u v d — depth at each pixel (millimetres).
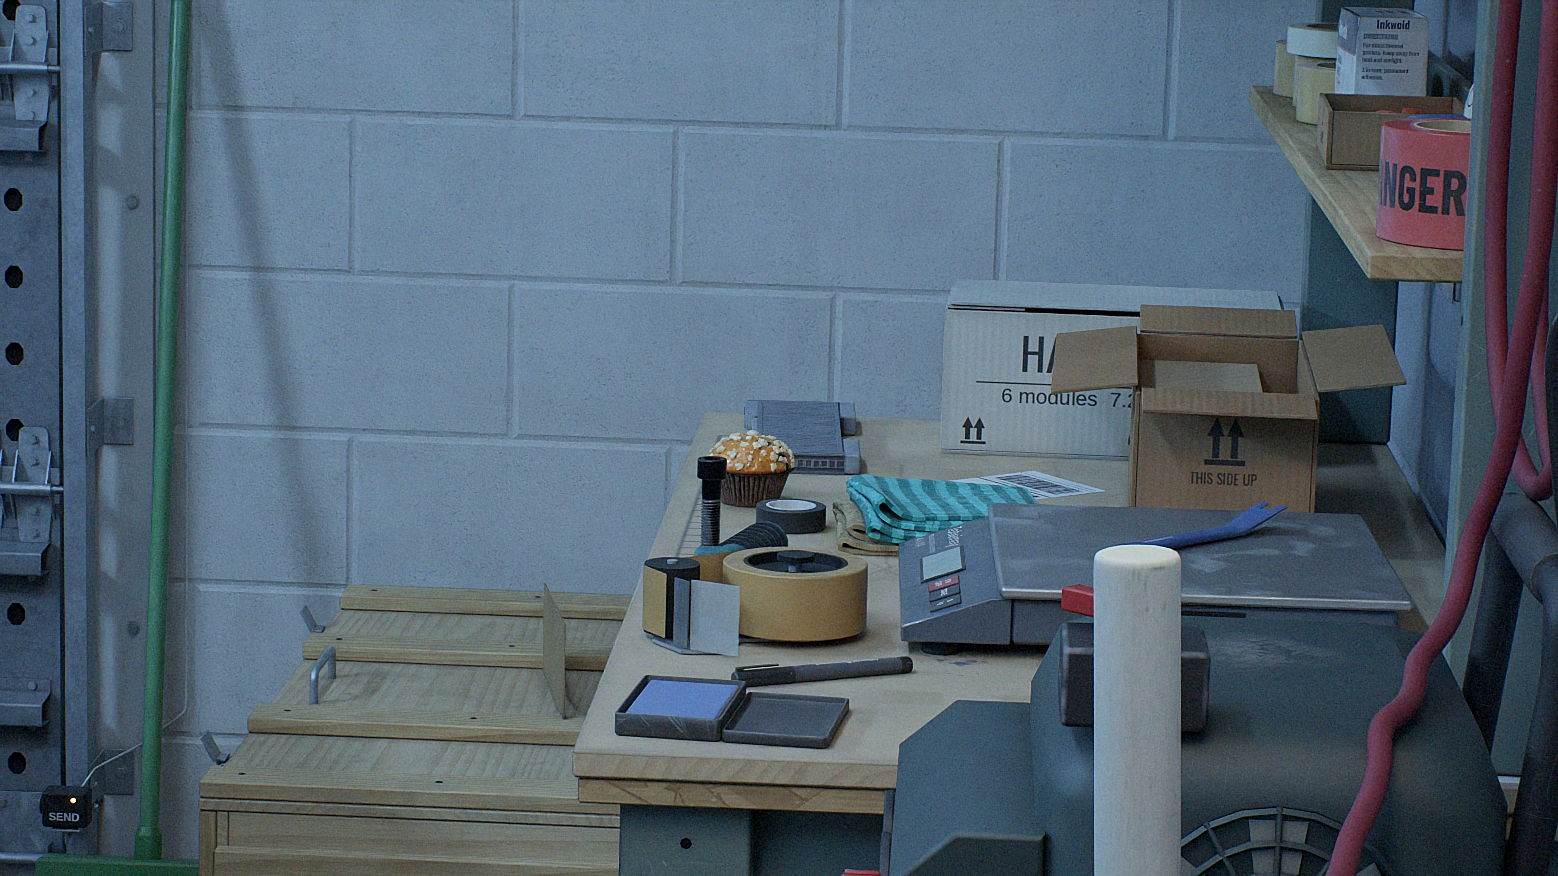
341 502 5086
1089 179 4964
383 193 5012
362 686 4564
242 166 5014
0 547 5017
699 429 3785
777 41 4953
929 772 2360
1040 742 2279
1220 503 3270
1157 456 3267
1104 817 1236
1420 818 2157
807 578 2905
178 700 5144
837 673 2829
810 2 4942
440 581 5098
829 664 2829
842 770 2621
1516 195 2551
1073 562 2969
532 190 5002
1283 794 2162
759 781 2625
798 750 2640
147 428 5061
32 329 4999
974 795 2265
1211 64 4932
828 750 2642
